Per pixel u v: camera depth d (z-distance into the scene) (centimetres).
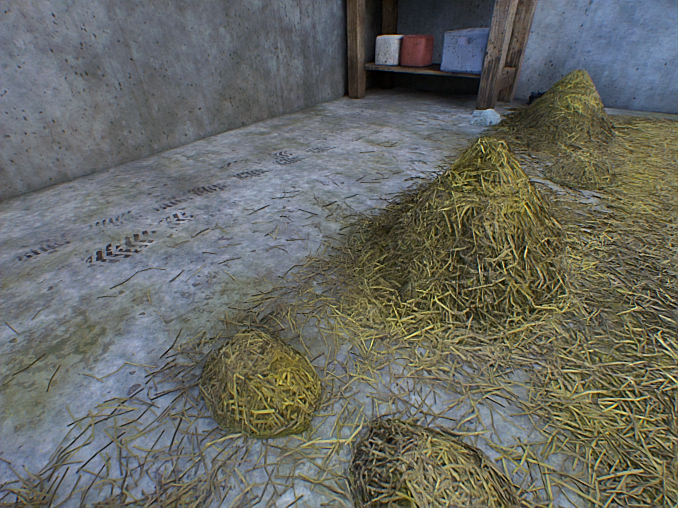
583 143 139.1
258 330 55.7
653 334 62.4
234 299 74.2
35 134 120.8
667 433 48.2
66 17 117.0
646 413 50.2
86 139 133.1
